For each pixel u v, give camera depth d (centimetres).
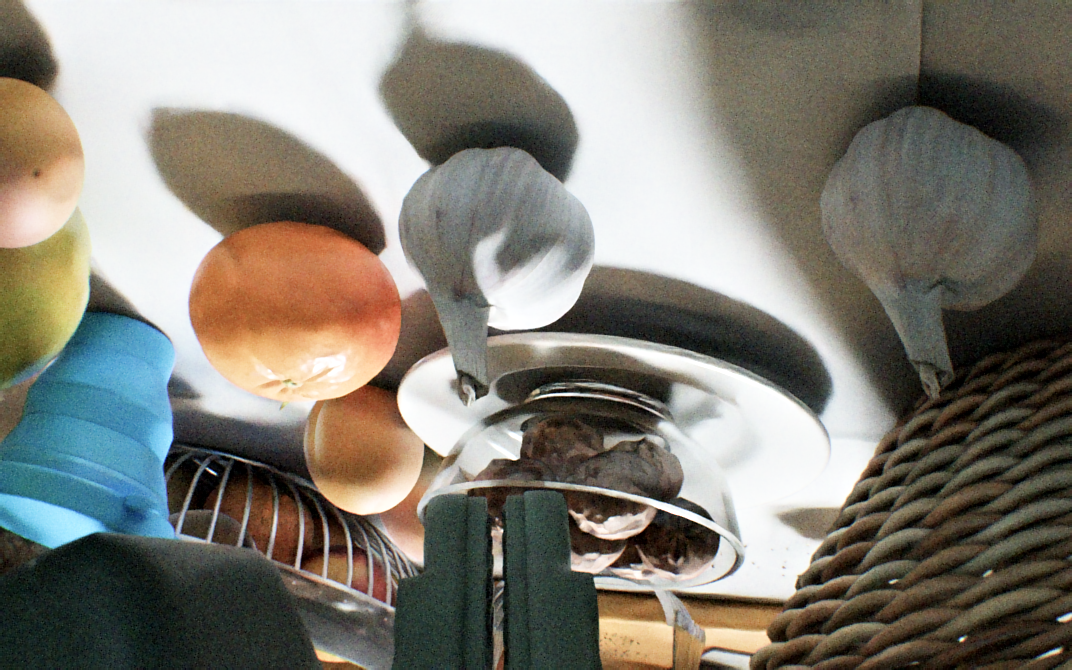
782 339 42.7
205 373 54.4
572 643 18.0
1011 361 38.8
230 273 37.5
